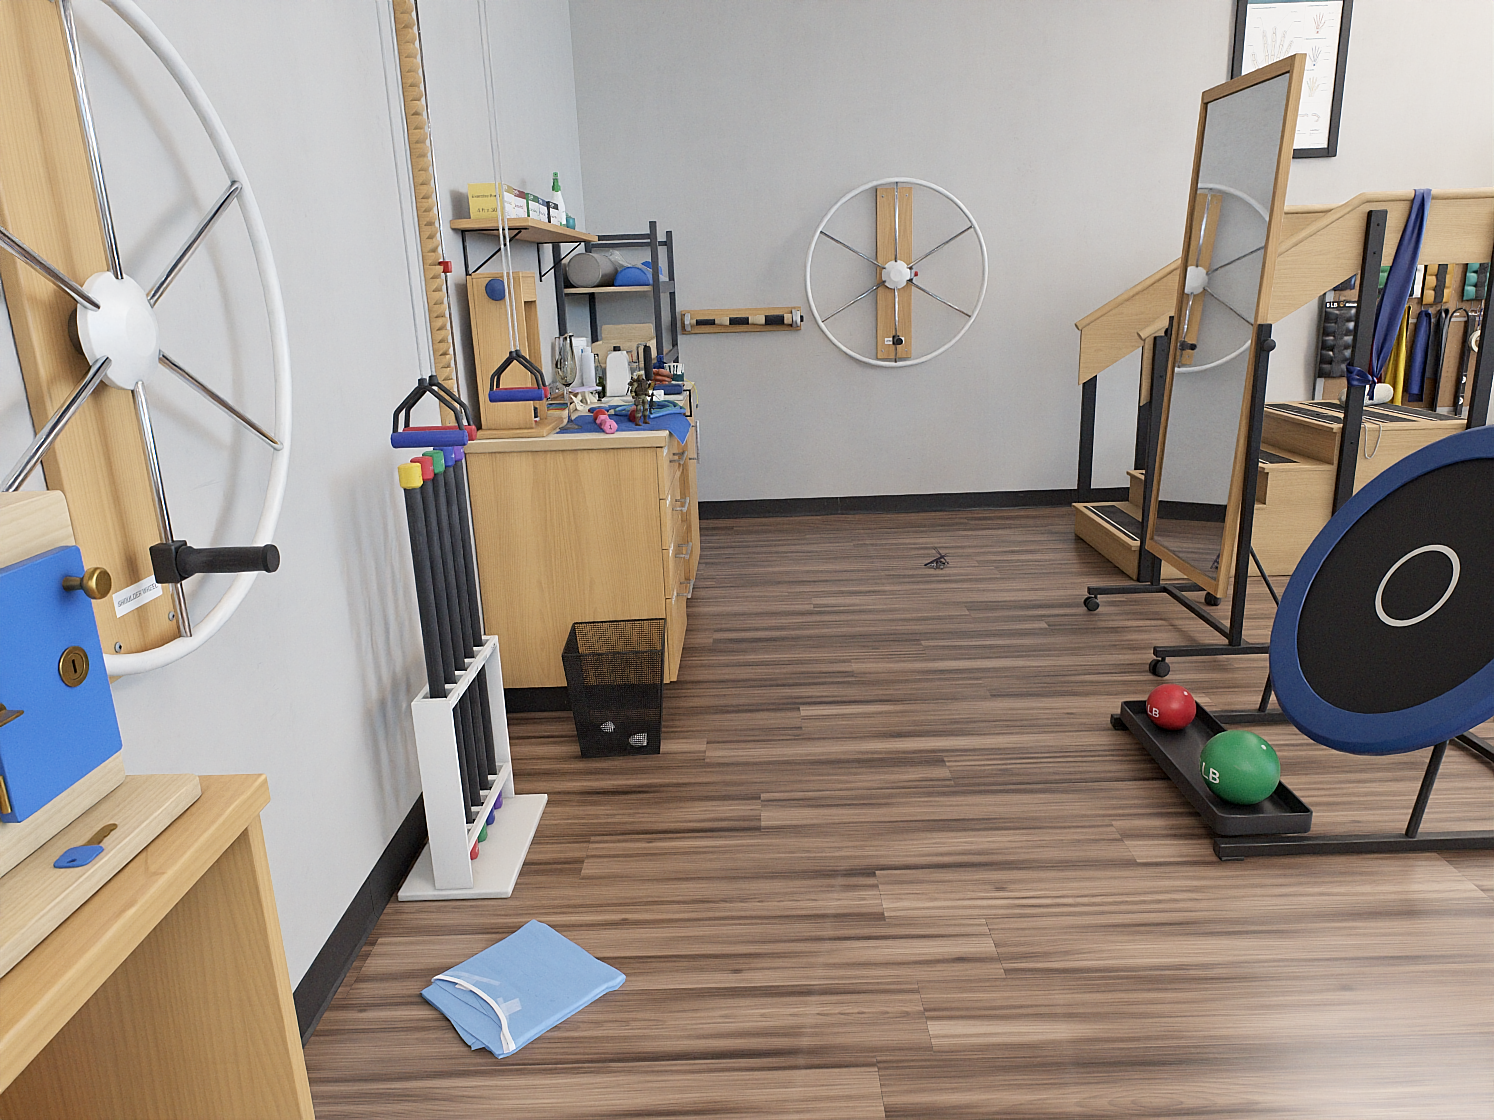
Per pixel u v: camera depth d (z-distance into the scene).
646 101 4.955
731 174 5.045
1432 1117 1.527
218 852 0.710
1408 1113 1.535
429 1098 1.629
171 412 1.434
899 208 5.068
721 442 5.399
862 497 5.478
